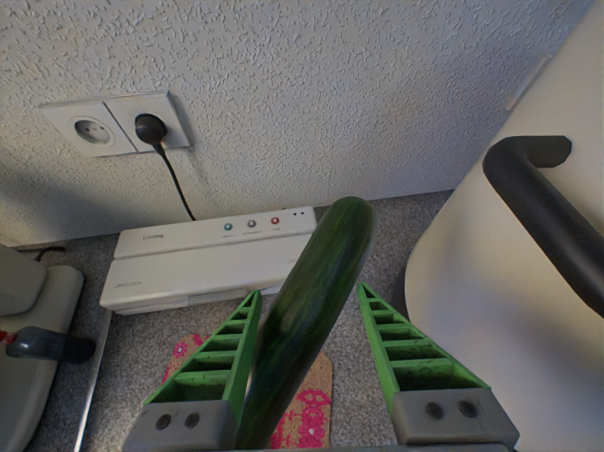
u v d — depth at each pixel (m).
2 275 0.385
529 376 0.180
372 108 0.396
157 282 0.413
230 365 0.103
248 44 0.302
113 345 0.431
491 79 0.384
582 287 0.091
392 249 0.519
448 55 0.346
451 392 0.078
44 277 0.452
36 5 0.249
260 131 0.402
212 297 0.411
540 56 0.363
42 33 0.267
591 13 0.141
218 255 0.438
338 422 0.364
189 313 0.457
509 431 0.068
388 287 0.474
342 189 0.549
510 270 0.171
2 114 0.327
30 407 0.357
